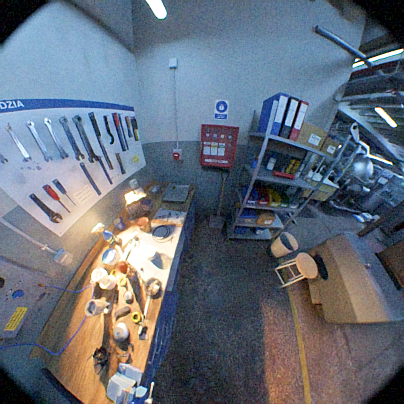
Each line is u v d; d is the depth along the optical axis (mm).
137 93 656
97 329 225
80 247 441
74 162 366
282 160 1022
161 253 640
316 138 492
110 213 725
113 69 330
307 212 2275
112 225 737
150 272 531
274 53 318
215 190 1506
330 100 410
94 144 465
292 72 386
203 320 801
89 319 245
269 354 443
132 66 444
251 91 608
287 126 510
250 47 330
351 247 525
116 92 458
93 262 500
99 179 572
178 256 746
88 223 516
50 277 208
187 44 361
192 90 671
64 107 206
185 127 946
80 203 445
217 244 1626
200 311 880
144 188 1204
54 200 286
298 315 686
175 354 504
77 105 262
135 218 866
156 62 468
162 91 678
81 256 439
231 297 1002
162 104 774
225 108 765
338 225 1816
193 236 1738
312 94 451
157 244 691
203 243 1637
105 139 537
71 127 286
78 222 440
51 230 269
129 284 453
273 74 451
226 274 1244
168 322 565
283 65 369
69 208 374
